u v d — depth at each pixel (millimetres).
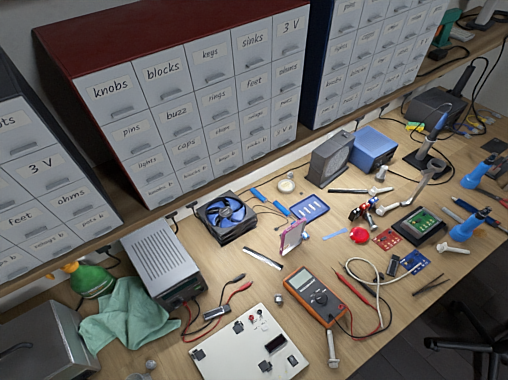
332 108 659
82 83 339
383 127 1178
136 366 694
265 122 565
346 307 710
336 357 692
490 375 1293
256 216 937
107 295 795
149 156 465
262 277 816
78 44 378
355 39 545
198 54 393
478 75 1534
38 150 364
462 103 1090
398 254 845
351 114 712
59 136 397
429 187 987
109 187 596
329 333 713
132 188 593
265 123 567
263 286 801
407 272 805
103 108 372
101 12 438
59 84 491
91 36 391
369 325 732
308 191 994
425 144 992
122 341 721
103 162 641
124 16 427
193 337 729
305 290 757
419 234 844
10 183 372
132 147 436
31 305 790
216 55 409
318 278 780
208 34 386
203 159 539
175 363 695
